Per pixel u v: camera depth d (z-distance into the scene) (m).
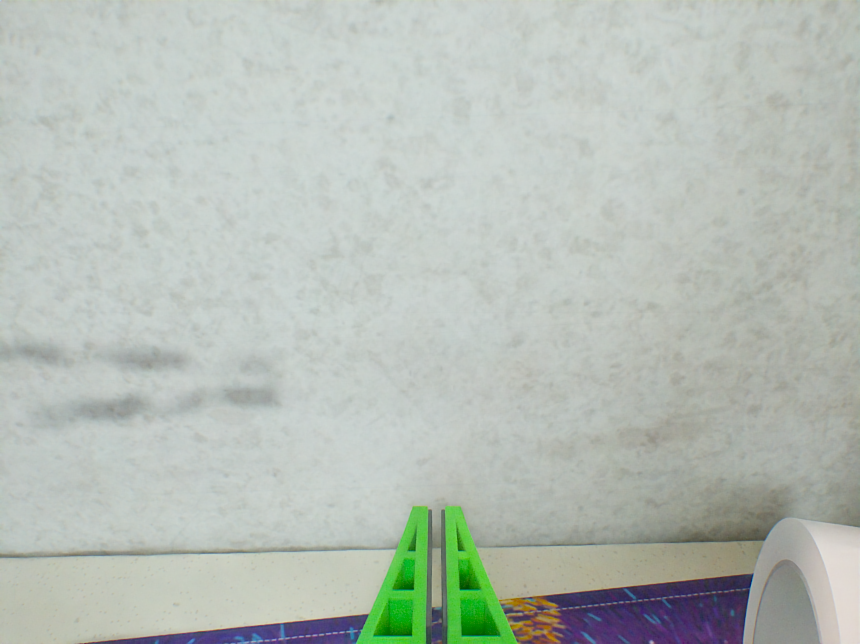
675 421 0.332
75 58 0.245
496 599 0.153
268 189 0.271
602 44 0.247
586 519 0.363
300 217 0.277
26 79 0.248
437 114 0.258
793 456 0.344
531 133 0.262
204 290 0.292
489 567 0.343
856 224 0.283
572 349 0.310
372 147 0.263
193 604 0.327
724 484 0.353
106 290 0.291
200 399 0.319
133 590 0.334
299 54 0.246
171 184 0.269
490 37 0.245
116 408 0.321
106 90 0.251
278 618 0.321
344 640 0.307
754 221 0.282
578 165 0.269
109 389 0.316
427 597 0.155
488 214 0.278
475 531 0.365
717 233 0.284
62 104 0.253
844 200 0.278
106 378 0.313
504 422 0.330
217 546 0.367
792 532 0.237
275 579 0.338
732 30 0.245
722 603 0.321
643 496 0.355
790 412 0.331
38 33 0.241
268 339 0.304
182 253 0.283
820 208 0.280
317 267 0.288
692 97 0.257
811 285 0.297
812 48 0.249
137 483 0.344
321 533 0.363
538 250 0.286
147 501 0.350
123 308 0.295
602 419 0.330
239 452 0.335
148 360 0.308
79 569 0.344
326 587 0.334
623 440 0.337
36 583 0.337
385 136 0.261
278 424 0.328
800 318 0.305
